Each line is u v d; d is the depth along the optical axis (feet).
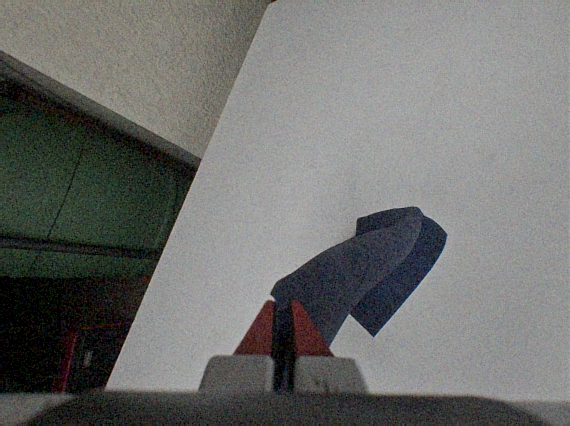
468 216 0.741
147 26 1.747
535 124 0.703
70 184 1.876
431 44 0.982
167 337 1.563
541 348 0.577
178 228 1.889
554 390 0.548
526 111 0.725
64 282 12.385
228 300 1.303
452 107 0.861
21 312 17.949
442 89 0.902
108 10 1.560
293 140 1.340
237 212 1.474
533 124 0.706
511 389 0.588
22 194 1.668
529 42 0.770
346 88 1.203
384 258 0.529
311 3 1.615
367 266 0.475
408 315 0.766
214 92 2.312
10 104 1.831
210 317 1.355
